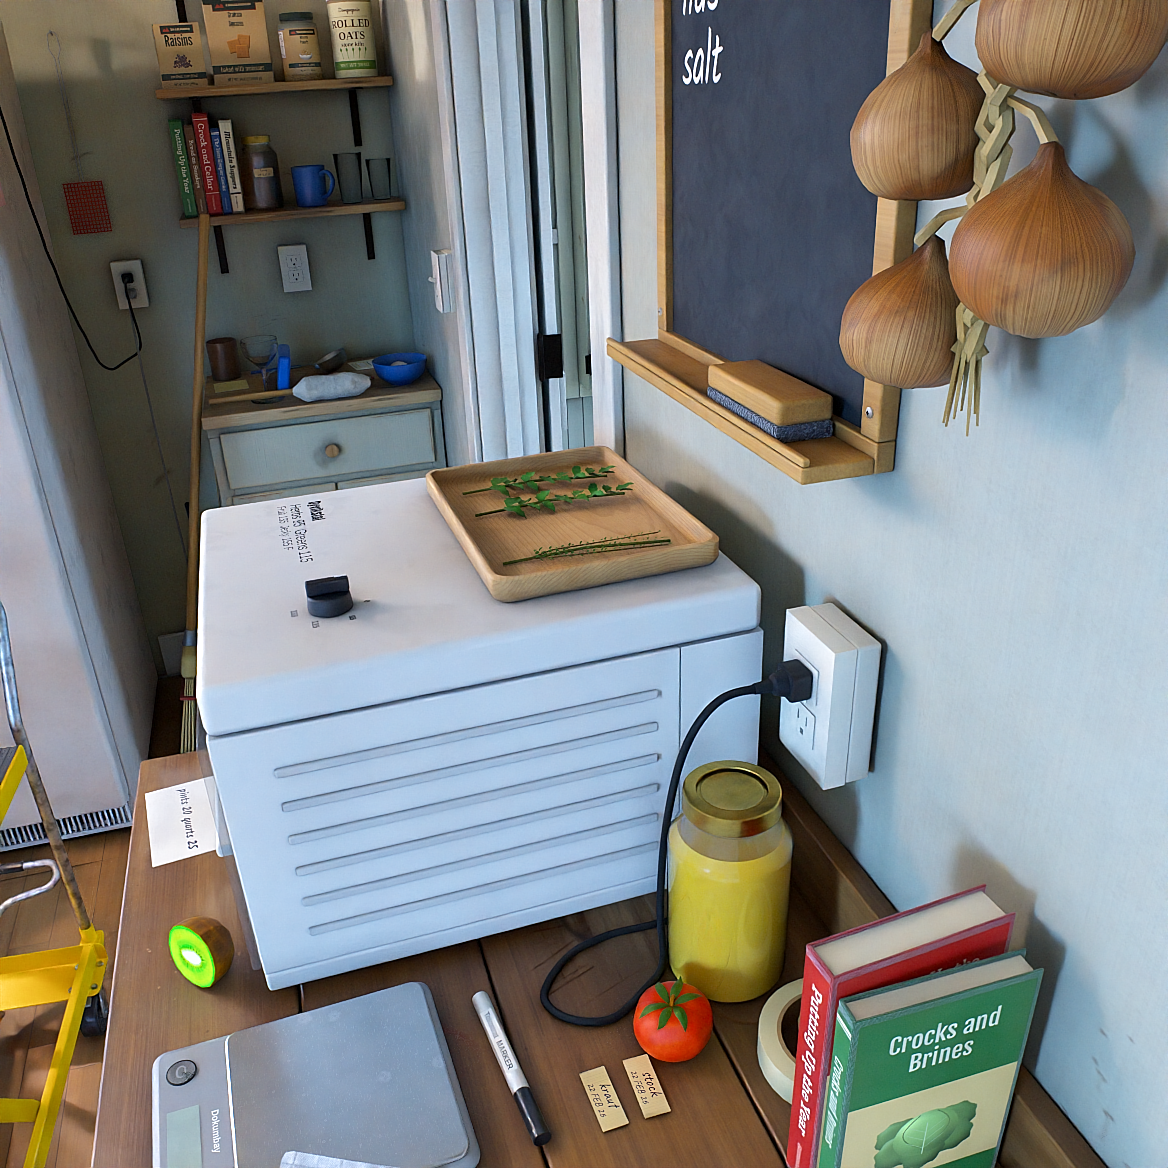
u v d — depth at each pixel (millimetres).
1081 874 562
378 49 2566
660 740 813
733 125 799
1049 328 417
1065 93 391
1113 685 517
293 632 744
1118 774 523
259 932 769
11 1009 1927
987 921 580
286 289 2698
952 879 690
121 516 2857
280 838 740
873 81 613
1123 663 508
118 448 2780
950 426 613
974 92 454
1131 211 455
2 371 1867
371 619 758
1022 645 582
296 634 741
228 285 2693
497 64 1816
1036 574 560
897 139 463
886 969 562
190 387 2771
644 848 851
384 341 2875
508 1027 772
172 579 2974
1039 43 371
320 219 2693
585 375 3001
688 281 937
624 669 774
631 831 843
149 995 810
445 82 1824
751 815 717
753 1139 678
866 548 731
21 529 1989
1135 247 457
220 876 936
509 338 2030
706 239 884
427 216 2327
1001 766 619
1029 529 560
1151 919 515
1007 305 413
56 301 2431
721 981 770
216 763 700
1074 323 415
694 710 811
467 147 1869
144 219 2568
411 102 2289
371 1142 665
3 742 2155
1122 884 532
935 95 453
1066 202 401
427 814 769
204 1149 667
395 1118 681
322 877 766
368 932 801
